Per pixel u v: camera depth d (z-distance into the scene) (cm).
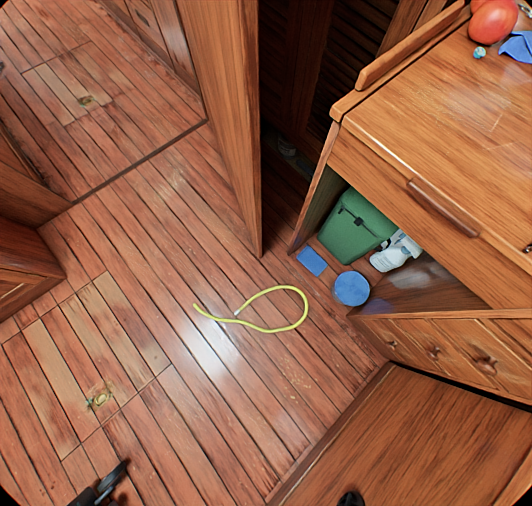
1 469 78.5
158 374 88.2
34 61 138.0
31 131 122.4
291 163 109.3
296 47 61.3
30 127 123.2
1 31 146.3
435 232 33.1
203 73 70.1
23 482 77.7
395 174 31.9
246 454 80.9
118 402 85.2
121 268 100.6
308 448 81.7
